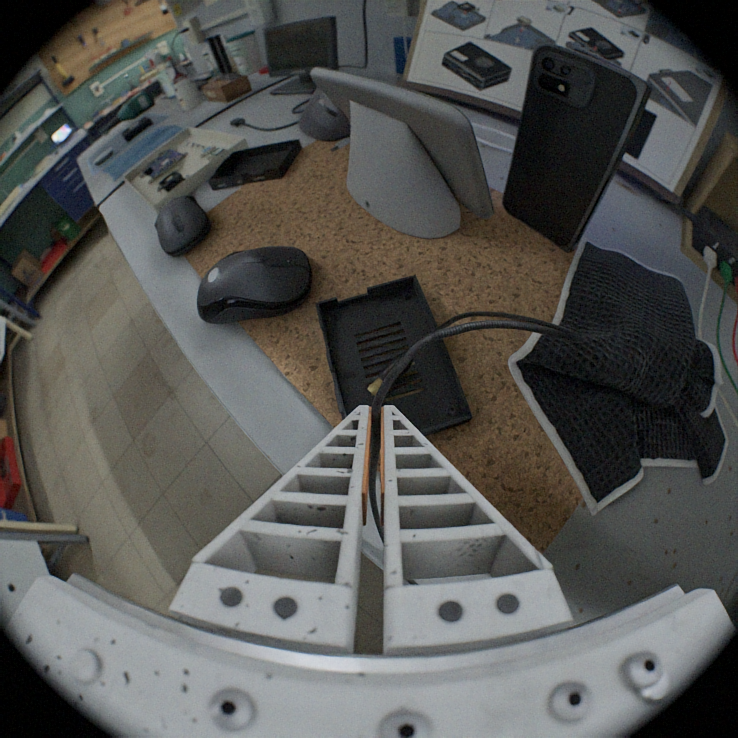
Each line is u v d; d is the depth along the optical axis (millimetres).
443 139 148
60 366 1307
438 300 214
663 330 151
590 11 147
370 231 248
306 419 195
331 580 806
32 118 900
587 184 159
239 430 1032
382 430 106
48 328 1481
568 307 195
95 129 1150
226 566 54
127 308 1371
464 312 208
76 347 1338
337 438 103
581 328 184
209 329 233
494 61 269
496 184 265
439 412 179
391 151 189
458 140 137
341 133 308
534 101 141
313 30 331
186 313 244
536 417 173
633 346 148
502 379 186
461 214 246
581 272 200
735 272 167
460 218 244
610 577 128
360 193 249
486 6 217
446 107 122
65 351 1346
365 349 202
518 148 182
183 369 1162
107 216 365
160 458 1019
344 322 210
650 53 137
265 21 456
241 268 200
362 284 226
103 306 1424
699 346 138
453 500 69
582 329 183
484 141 297
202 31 595
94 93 1178
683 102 147
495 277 216
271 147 324
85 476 1015
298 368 205
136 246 304
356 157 225
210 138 394
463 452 172
